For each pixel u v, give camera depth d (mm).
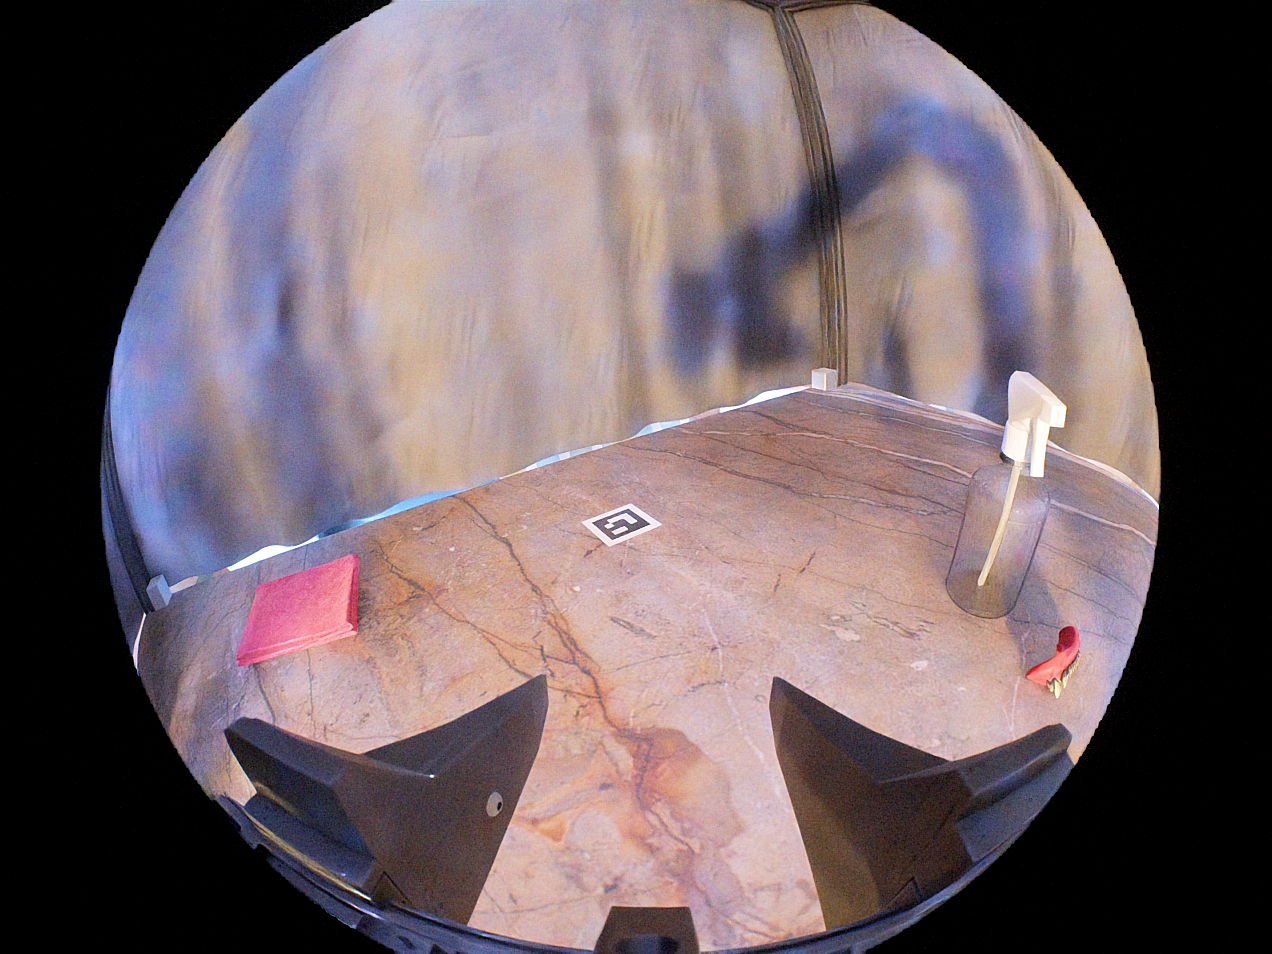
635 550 426
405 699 271
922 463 512
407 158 418
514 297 567
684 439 675
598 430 686
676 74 543
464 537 480
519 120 475
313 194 378
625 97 531
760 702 251
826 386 845
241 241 341
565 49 442
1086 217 255
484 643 326
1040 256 423
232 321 368
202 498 407
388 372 520
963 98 363
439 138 427
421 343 518
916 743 193
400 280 482
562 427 665
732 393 789
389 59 334
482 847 69
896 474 495
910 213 608
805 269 797
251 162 297
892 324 750
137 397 305
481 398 576
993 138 368
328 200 397
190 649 285
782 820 174
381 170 416
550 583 391
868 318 802
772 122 660
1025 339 509
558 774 218
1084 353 395
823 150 664
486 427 591
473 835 67
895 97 492
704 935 118
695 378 749
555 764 225
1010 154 359
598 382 658
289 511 478
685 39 512
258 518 478
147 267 226
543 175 522
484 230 508
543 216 545
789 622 311
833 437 622
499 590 388
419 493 591
